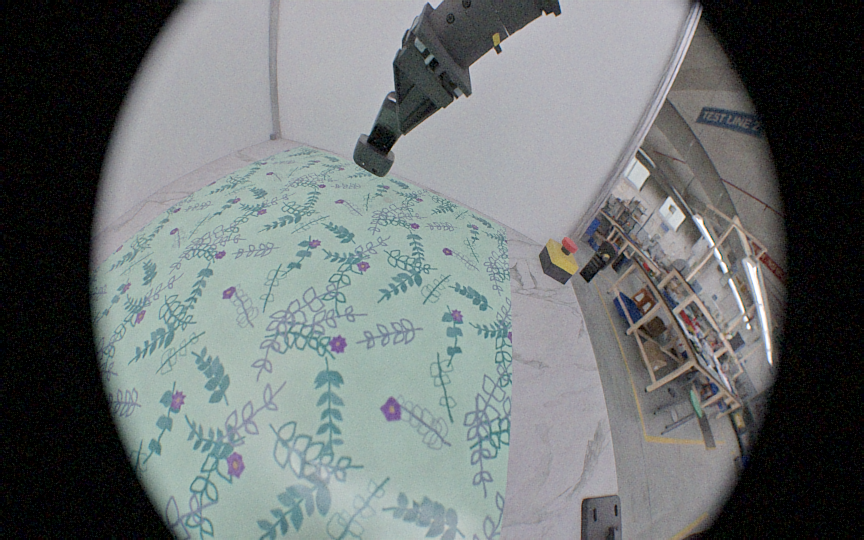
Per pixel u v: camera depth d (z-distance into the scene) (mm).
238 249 187
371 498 99
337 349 167
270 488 75
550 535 95
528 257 410
